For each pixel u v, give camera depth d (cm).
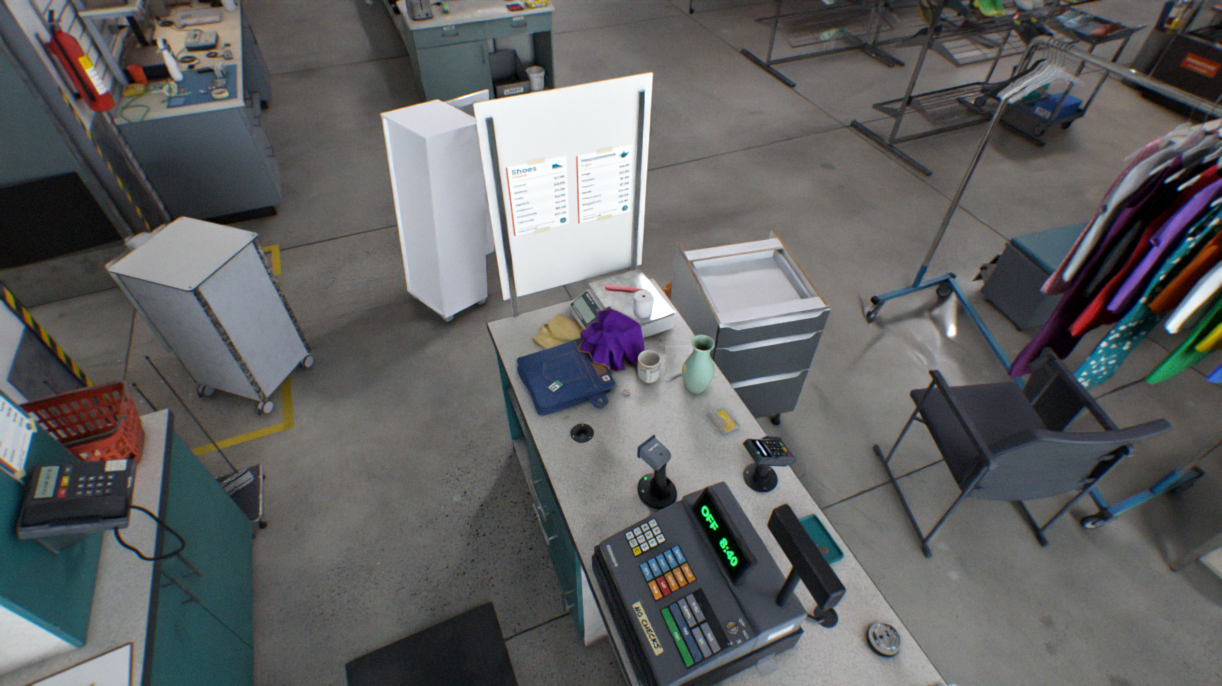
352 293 397.1
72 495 160.6
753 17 741.4
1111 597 264.3
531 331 246.3
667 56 661.1
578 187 223.0
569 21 731.6
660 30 712.5
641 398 222.8
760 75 628.2
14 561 148.9
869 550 278.1
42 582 155.9
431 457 311.5
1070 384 257.3
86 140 342.1
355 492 297.7
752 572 155.3
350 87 606.2
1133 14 744.2
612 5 769.6
